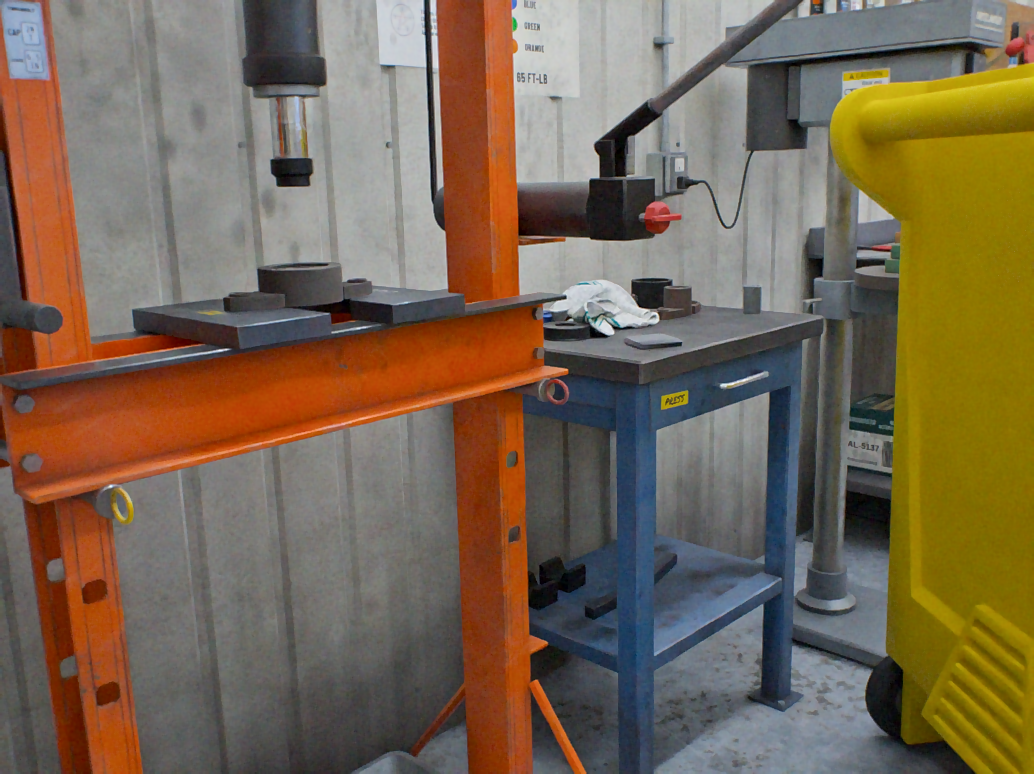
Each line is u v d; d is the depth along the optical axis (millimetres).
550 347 1760
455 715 2143
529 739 1622
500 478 1492
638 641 1762
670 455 2607
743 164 2695
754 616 2627
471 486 1539
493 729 1605
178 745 1665
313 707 1861
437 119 1893
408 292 1322
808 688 2260
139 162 1490
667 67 2338
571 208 1388
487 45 1361
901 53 2149
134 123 1477
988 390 1598
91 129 1433
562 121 2144
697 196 2543
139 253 1508
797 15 2778
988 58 3754
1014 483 1544
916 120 1523
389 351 1295
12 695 1465
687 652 2442
